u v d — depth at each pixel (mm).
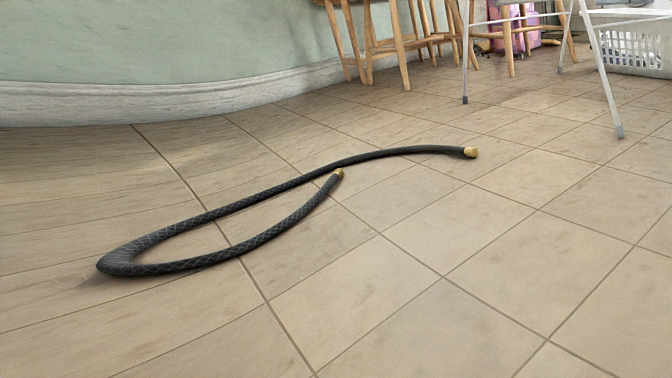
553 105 1148
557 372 361
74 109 1026
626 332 410
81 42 1020
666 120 1032
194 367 316
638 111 1099
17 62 980
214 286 415
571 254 526
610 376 361
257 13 1270
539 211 621
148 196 632
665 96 1248
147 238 484
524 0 1034
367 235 544
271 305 395
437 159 798
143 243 477
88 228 532
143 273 424
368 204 626
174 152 856
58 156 804
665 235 571
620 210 629
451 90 1351
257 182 697
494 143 878
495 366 362
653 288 472
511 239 552
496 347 383
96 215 567
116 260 437
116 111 1066
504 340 392
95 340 347
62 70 1012
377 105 1216
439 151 827
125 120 1080
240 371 313
